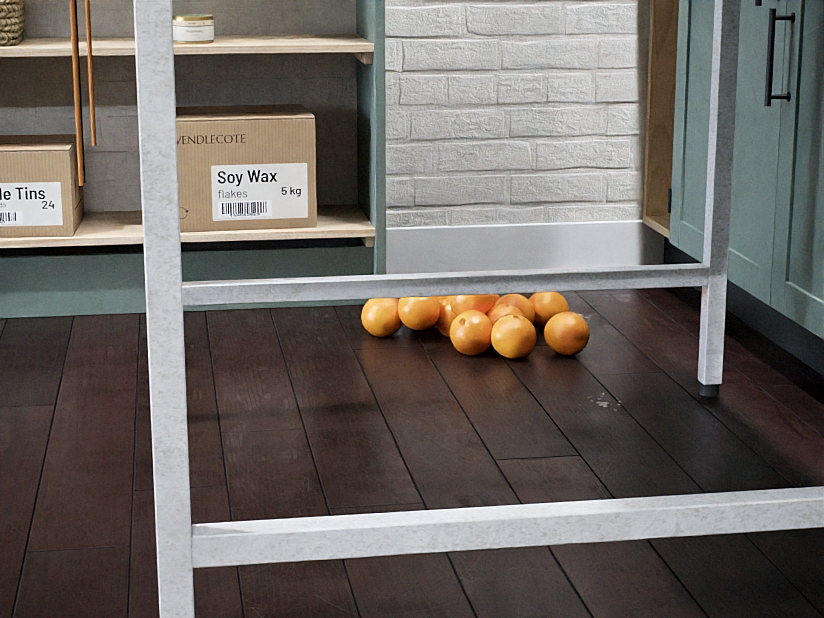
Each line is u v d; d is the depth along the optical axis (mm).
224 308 3077
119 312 3045
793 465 2202
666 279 2460
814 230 2491
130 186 3244
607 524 1450
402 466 2198
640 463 2210
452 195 3360
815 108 2469
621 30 3334
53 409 2452
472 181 3360
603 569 1849
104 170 3227
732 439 2313
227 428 2361
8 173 2940
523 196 3386
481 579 1821
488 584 1807
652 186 3405
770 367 2685
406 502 2062
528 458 2231
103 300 3034
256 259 3064
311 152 3031
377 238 3062
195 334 2896
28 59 3150
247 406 2468
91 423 2384
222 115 3031
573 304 3125
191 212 3013
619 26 3331
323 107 3272
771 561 1873
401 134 3311
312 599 1767
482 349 2743
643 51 3352
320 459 2226
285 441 2303
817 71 2455
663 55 3338
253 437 2320
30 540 1934
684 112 3076
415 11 3253
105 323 2975
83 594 1779
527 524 1437
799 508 1479
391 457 2235
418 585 1804
